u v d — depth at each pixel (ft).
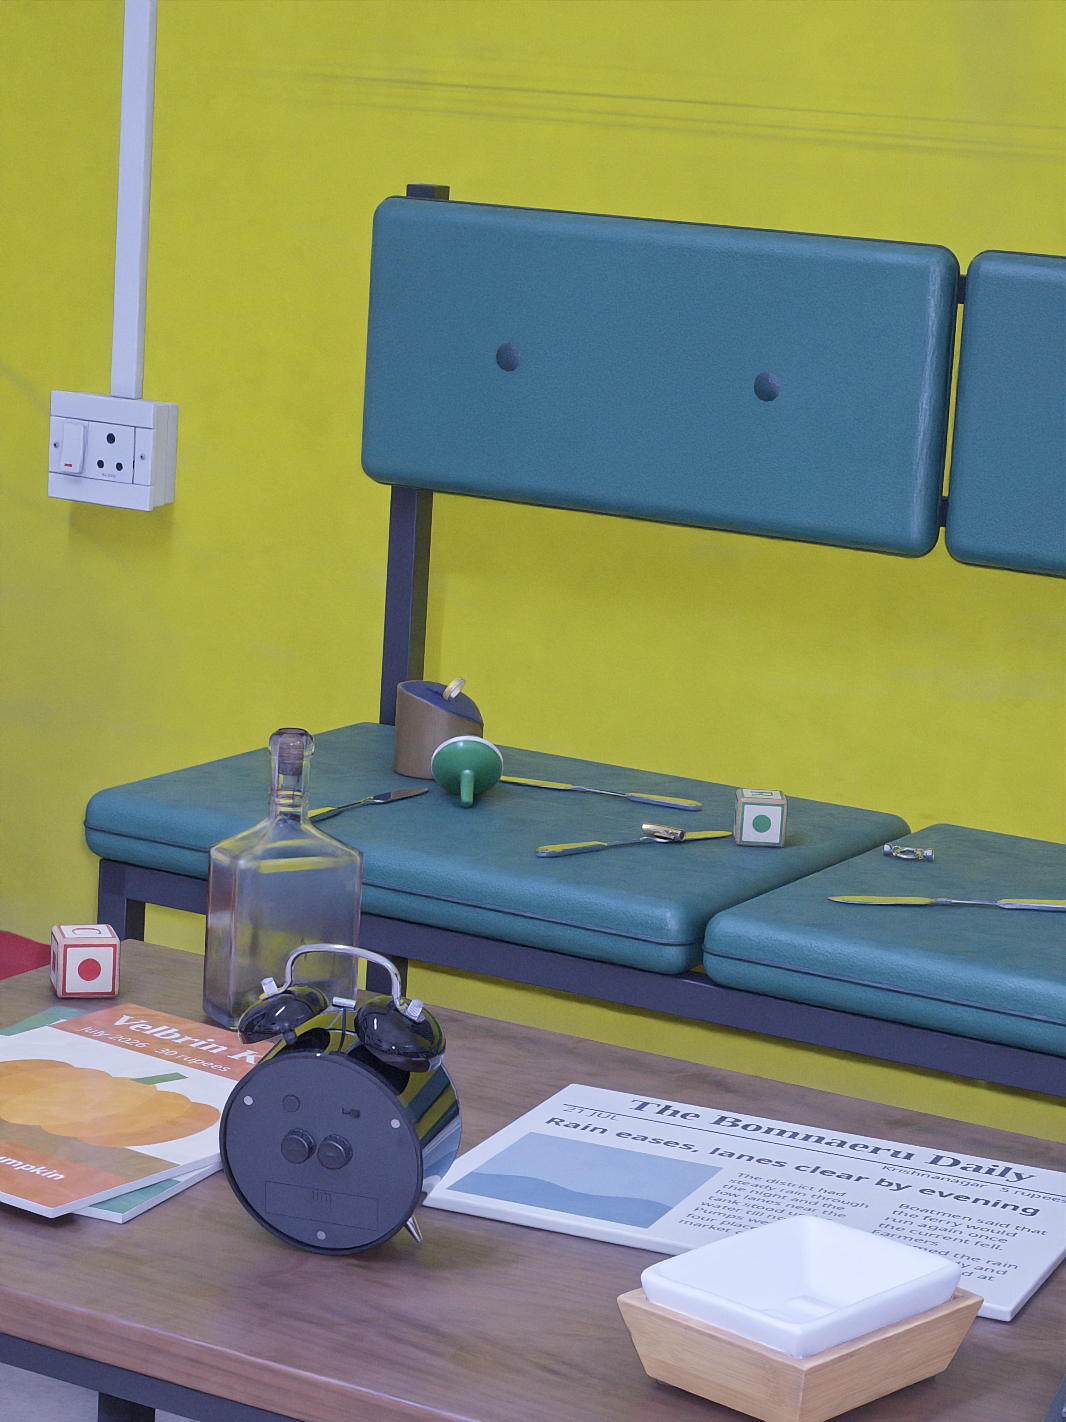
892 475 8.344
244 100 9.435
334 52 9.275
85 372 9.818
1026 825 8.592
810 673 8.827
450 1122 5.228
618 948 7.596
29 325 9.893
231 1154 5.225
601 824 8.228
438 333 8.912
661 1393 4.769
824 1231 4.991
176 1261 5.155
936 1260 4.872
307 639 9.569
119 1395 5.062
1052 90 8.305
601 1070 6.206
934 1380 4.871
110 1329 4.926
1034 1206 5.549
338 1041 5.166
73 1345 4.964
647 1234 5.318
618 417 8.688
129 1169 5.441
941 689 8.655
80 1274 5.080
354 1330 4.929
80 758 10.010
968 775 8.650
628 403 8.669
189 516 9.708
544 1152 5.670
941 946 7.313
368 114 9.249
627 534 9.033
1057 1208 5.546
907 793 8.739
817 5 8.574
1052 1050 7.140
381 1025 5.121
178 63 9.524
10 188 9.862
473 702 8.698
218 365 9.592
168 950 6.812
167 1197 5.415
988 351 8.181
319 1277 5.124
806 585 8.800
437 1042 5.149
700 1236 5.323
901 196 8.532
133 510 9.800
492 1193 5.460
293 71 9.346
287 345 9.472
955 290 8.256
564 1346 4.916
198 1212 5.366
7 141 9.845
